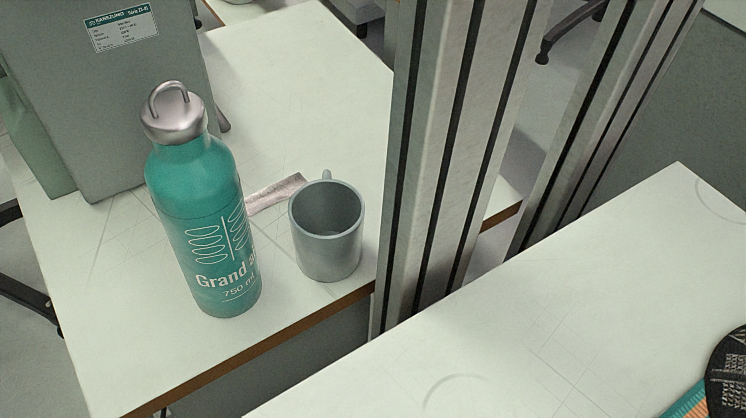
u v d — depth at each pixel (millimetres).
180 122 397
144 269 621
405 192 386
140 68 572
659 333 465
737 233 536
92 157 613
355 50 892
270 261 635
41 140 611
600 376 439
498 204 703
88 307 589
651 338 462
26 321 1283
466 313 469
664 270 505
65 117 563
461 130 346
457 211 423
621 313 475
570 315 472
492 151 388
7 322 1279
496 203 703
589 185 633
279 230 662
